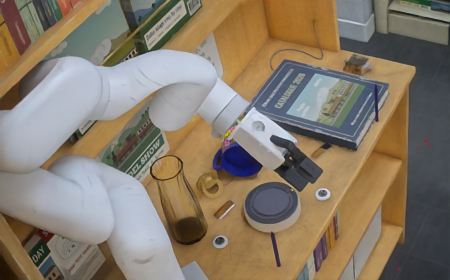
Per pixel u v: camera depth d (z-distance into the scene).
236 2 1.488
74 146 1.167
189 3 1.440
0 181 0.888
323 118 1.538
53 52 1.102
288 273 1.287
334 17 1.678
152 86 1.006
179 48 1.348
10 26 0.822
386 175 1.873
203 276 1.304
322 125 1.522
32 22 0.859
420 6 2.902
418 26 2.930
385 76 1.653
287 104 1.596
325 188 1.427
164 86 1.016
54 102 0.835
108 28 1.203
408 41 2.980
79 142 1.172
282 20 1.786
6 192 0.884
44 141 0.824
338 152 1.496
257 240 1.361
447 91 2.692
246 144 1.175
